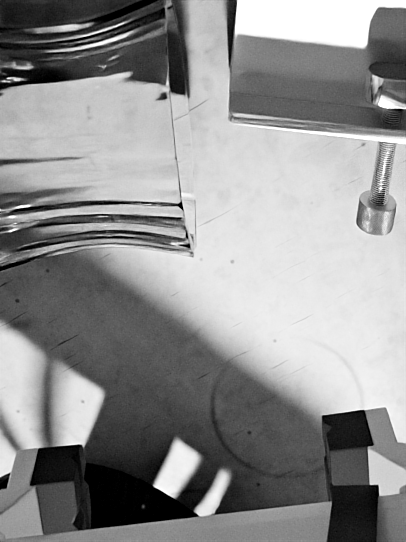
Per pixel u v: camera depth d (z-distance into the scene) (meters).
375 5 0.335
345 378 0.418
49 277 0.402
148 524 0.205
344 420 0.248
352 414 0.249
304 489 0.444
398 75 0.336
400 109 0.341
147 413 0.429
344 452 0.238
